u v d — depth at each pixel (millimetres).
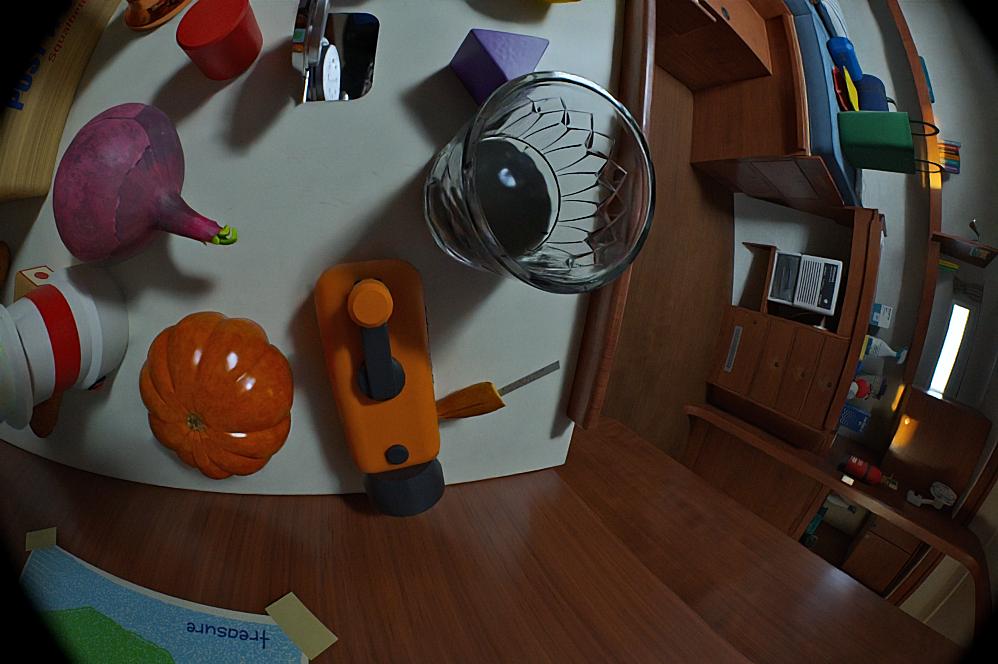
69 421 74
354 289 101
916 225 789
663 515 725
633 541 634
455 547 165
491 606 129
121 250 65
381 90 134
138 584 54
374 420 147
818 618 315
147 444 114
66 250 62
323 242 146
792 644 283
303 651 76
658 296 1329
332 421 171
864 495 773
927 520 477
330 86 122
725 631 365
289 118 119
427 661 92
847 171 762
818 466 1039
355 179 144
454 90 150
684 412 1690
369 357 129
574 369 240
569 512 209
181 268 112
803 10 525
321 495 179
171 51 66
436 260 175
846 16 538
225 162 110
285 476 164
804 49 612
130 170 54
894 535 741
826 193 923
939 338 771
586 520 201
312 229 142
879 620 214
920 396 773
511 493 223
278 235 134
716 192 1353
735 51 750
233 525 127
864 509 1173
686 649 99
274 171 124
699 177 1273
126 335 97
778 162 897
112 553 56
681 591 482
